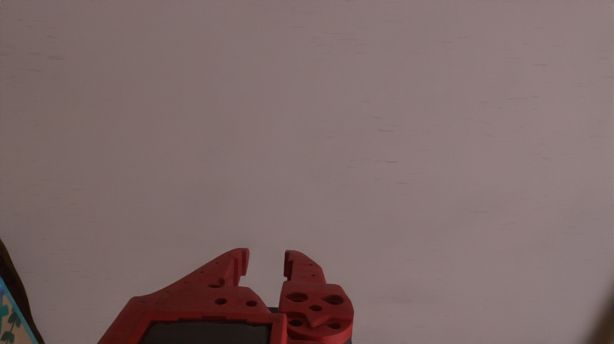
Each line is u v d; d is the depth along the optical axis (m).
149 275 0.482
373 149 0.379
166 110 0.372
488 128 0.367
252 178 0.395
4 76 0.360
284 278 0.478
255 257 0.466
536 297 0.482
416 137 0.373
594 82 0.346
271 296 0.494
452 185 0.394
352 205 0.415
